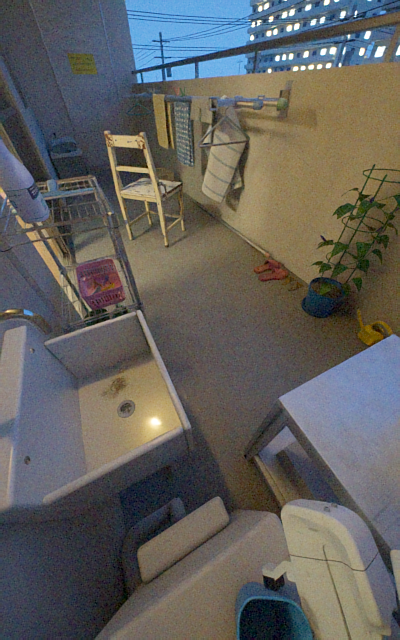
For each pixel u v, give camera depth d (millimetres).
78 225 2408
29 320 302
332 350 1227
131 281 735
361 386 461
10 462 315
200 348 1250
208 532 444
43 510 346
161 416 607
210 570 268
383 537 308
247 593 211
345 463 368
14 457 321
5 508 281
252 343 1269
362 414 422
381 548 320
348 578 182
